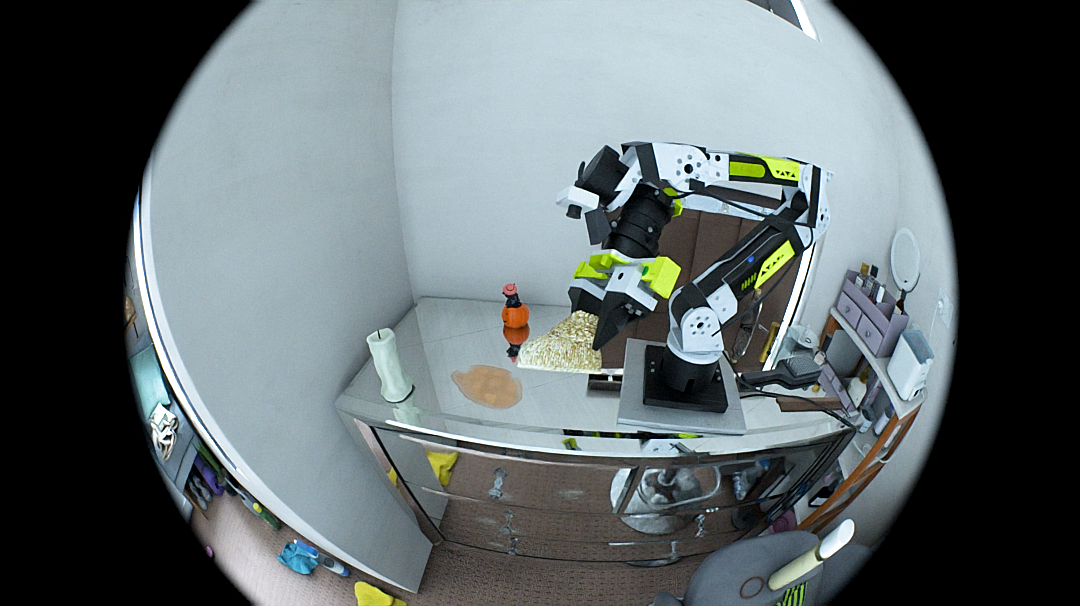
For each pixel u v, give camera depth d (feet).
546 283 2.466
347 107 1.446
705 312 1.341
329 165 1.446
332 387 1.645
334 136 1.419
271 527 2.275
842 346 2.189
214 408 0.714
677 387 1.549
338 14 0.940
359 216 1.833
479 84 1.800
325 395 1.572
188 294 0.605
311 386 1.453
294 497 1.125
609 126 1.852
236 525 1.823
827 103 1.307
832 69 1.066
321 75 1.113
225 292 0.846
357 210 1.801
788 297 2.395
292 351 1.313
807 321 2.270
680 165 1.041
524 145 1.989
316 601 1.509
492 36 1.608
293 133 1.088
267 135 0.911
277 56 0.702
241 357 0.945
